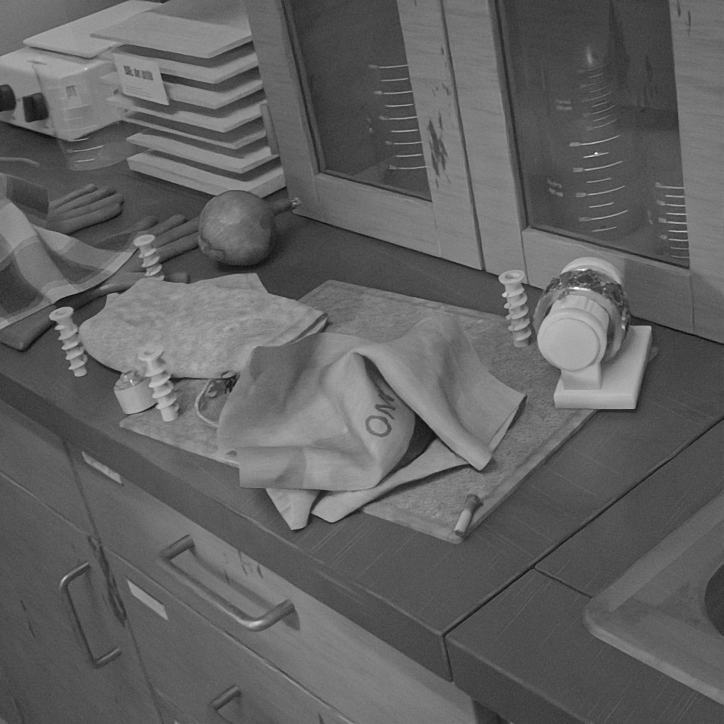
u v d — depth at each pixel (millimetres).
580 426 910
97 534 1244
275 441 904
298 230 1298
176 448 987
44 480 1285
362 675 926
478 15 1004
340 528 863
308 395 933
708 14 846
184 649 1194
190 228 1329
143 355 988
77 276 1244
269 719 1108
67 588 1291
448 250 1164
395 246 1224
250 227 1204
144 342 1082
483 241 1121
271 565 896
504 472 875
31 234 1215
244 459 849
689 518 799
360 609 822
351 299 1137
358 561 829
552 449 888
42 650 1599
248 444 897
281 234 1297
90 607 1361
